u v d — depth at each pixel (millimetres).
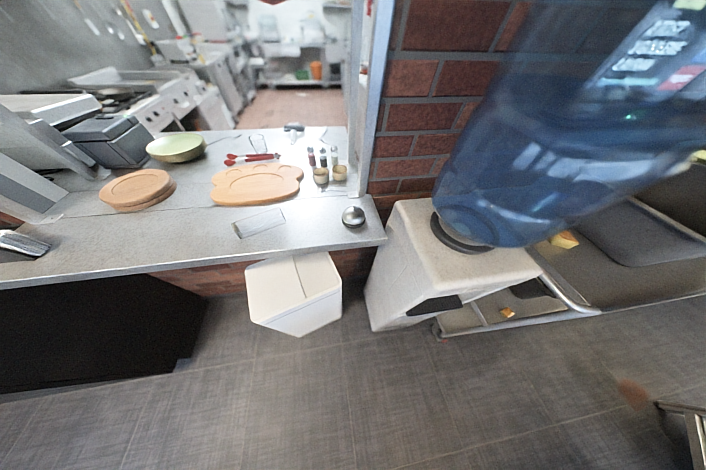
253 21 4003
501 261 413
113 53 1886
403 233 507
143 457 831
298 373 1038
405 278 530
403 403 969
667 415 966
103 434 872
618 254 505
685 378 1070
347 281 1402
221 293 1234
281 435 885
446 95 419
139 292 831
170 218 551
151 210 570
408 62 359
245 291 1270
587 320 1264
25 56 1294
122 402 944
